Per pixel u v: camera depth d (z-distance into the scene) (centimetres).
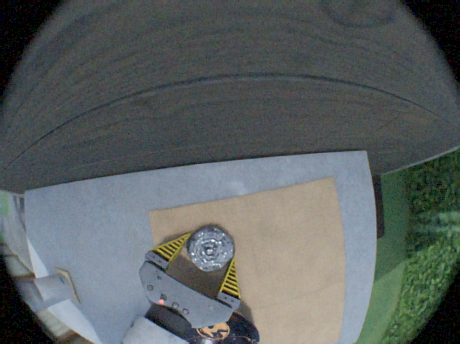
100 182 33.2
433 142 28.8
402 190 136.7
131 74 9.4
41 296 12.1
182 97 13.7
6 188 22.4
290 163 33.8
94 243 30.4
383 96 12.9
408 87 9.6
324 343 24.5
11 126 5.4
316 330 25.9
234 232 31.0
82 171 28.6
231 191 32.8
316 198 32.0
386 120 18.8
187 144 24.7
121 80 9.6
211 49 8.9
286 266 29.6
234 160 34.0
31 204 31.5
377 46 6.5
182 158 31.1
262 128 22.1
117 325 25.8
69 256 29.2
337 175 33.3
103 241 30.6
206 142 24.9
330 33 7.0
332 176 32.8
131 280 29.1
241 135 23.8
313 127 22.4
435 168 85.0
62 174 27.3
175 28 6.7
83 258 29.5
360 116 18.5
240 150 30.4
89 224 31.3
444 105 8.6
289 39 8.1
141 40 6.8
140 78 10.1
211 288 28.9
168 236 30.8
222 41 8.3
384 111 16.2
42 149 13.8
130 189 32.9
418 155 52.2
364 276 28.6
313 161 33.9
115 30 5.3
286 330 26.4
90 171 29.7
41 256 27.9
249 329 21.7
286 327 26.6
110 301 27.5
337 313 26.6
